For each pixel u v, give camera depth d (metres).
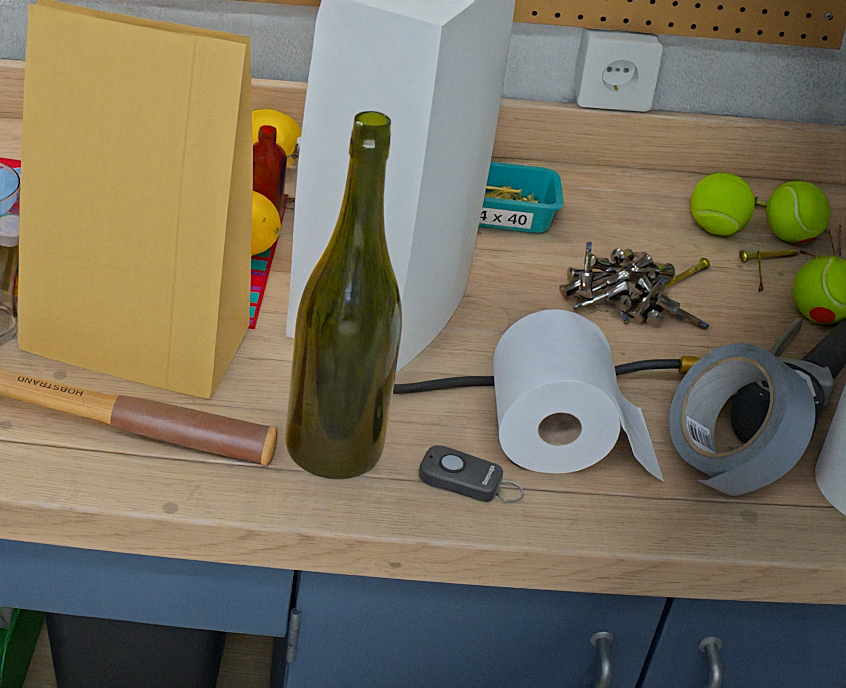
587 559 0.995
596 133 1.502
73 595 1.099
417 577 1.022
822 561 0.978
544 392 1.035
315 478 1.065
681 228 1.406
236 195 1.134
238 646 1.782
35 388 1.106
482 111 1.146
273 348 1.213
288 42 1.547
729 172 1.504
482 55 1.111
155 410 1.088
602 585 1.006
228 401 1.147
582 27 1.469
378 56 1.069
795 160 1.487
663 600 1.029
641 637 1.051
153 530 1.030
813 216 1.342
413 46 1.045
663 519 1.023
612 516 1.027
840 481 1.022
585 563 0.997
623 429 1.120
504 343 1.117
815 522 1.016
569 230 1.398
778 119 1.515
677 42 1.487
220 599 1.080
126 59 1.062
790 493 1.047
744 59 1.486
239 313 1.211
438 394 1.160
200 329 1.123
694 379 1.078
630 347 1.221
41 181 1.125
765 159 1.491
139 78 1.063
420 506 1.038
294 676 1.116
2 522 1.046
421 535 1.010
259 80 1.533
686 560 0.986
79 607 1.105
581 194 1.464
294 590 1.114
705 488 1.054
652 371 1.190
